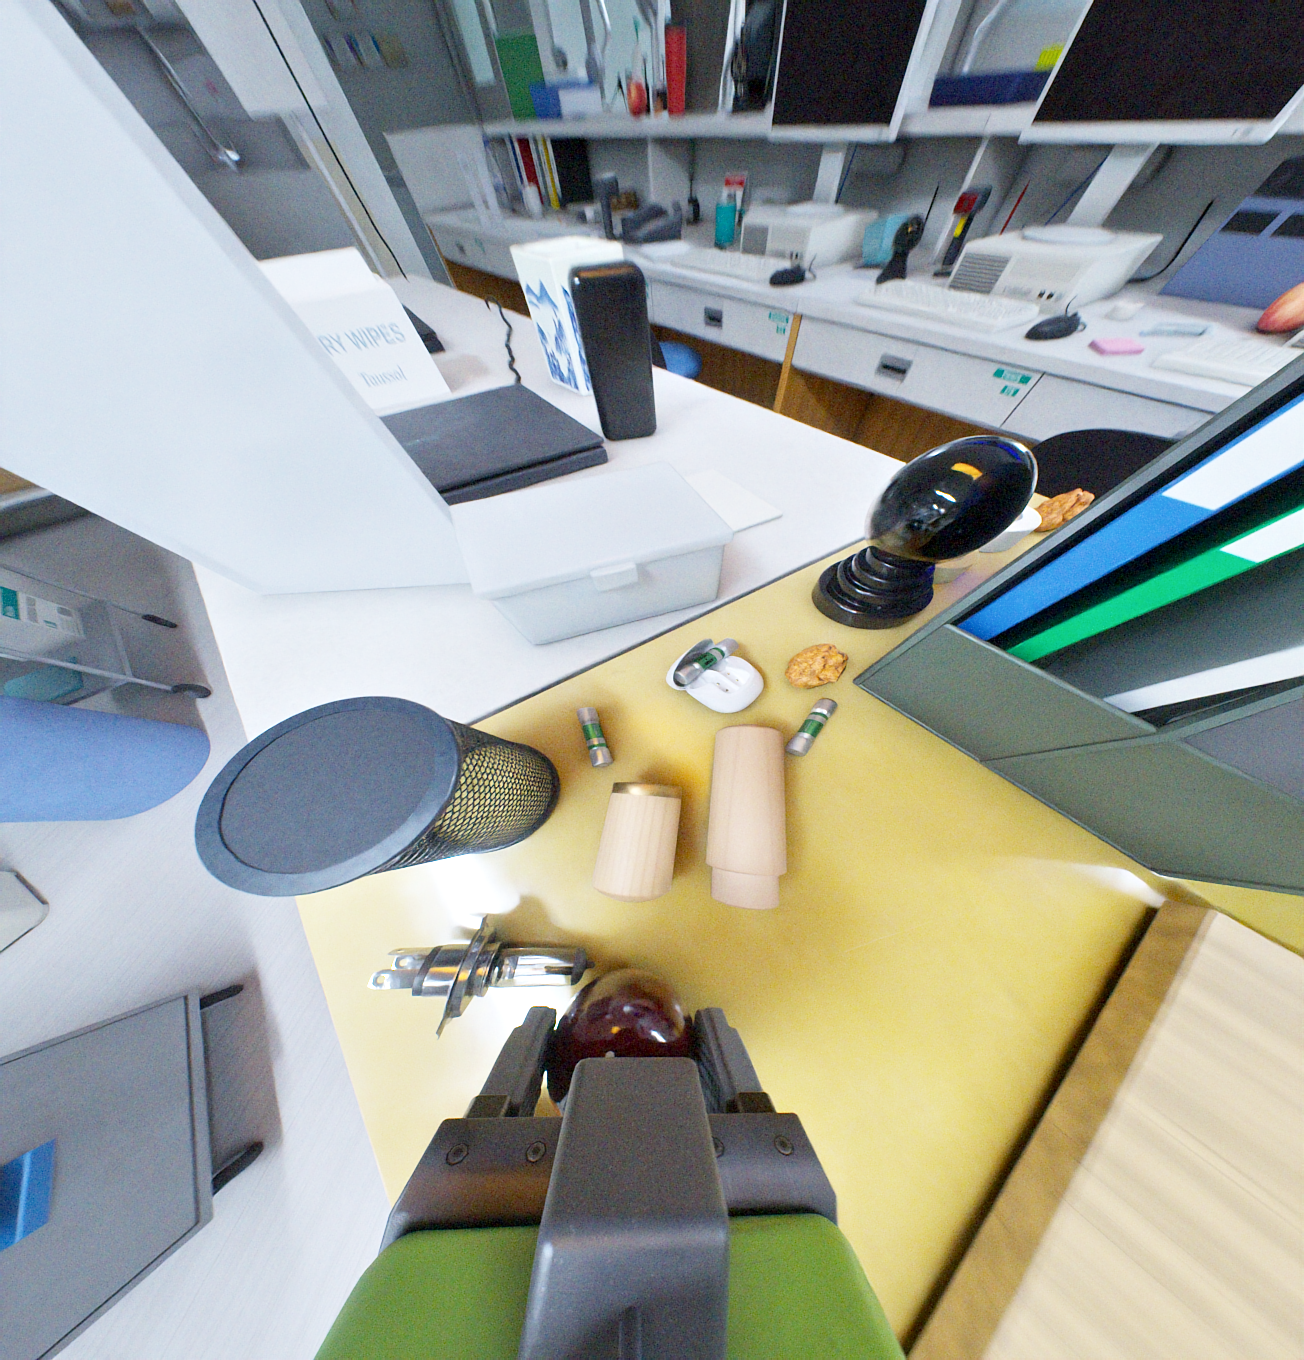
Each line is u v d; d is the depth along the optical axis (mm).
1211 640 125
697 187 1484
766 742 175
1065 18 1433
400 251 2512
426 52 3333
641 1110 71
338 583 295
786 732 217
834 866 180
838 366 988
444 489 348
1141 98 641
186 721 1269
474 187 1559
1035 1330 100
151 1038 685
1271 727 155
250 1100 771
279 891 98
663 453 396
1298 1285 101
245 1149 725
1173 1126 117
